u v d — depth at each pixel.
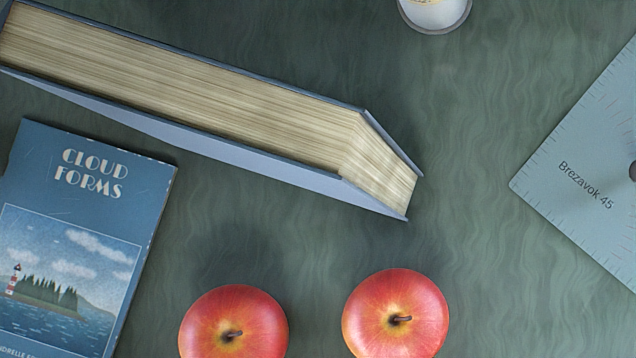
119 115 0.512
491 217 0.680
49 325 0.668
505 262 0.677
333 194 0.623
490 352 0.672
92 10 0.691
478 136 0.684
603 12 0.691
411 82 0.687
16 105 0.685
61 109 0.685
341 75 0.687
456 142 0.684
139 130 0.619
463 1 0.671
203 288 0.675
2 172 0.676
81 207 0.674
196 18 0.690
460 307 0.675
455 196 0.681
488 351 0.672
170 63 0.452
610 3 0.692
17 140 0.678
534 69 0.688
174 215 0.679
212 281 0.676
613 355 0.672
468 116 0.685
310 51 0.689
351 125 0.450
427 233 0.679
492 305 0.675
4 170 0.676
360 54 0.689
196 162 0.682
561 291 0.676
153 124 0.491
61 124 0.684
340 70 0.688
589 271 0.677
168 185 0.674
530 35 0.690
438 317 0.622
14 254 0.672
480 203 0.680
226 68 0.450
